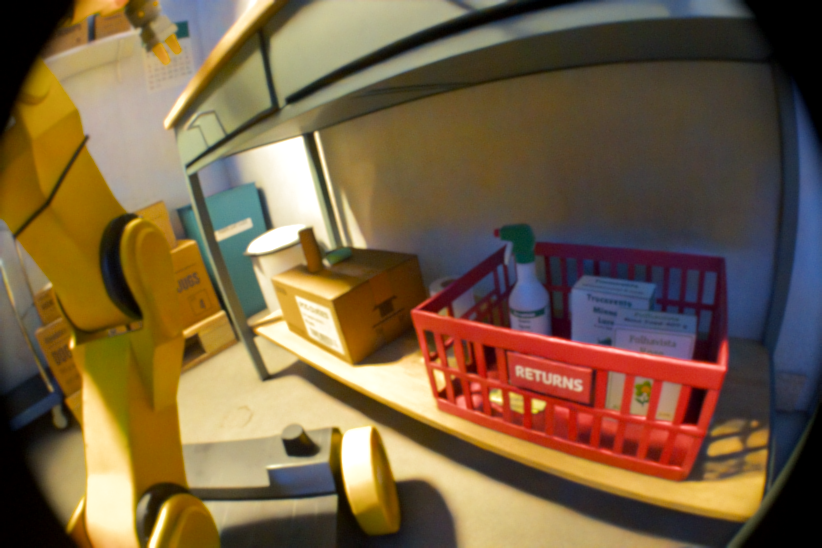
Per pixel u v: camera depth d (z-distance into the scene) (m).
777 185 0.408
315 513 0.465
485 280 0.990
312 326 0.873
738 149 0.446
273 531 0.435
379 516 0.494
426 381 0.697
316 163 1.211
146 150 1.562
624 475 0.386
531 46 0.365
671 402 0.405
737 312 0.543
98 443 0.313
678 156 0.540
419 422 0.855
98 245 0.344
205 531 0.326
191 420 0.991
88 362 0.362
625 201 0.654
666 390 0.406
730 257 0.527
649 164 0.589
